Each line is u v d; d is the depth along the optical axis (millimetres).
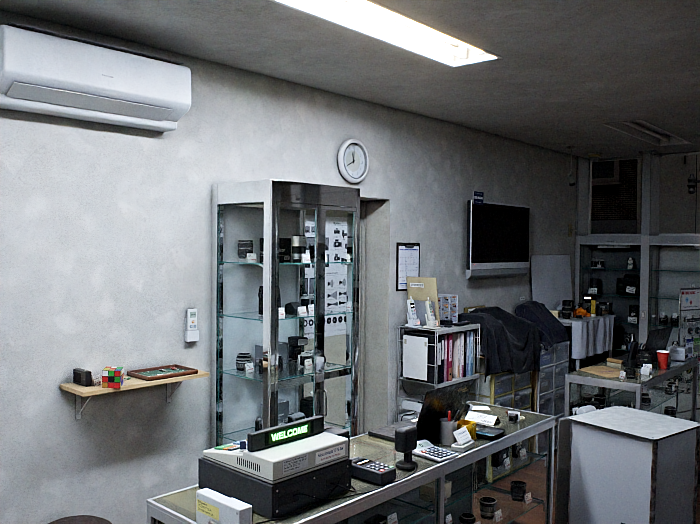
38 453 2651
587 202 6622
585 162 6566
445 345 4233
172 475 3125
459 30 2724
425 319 4330
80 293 2772
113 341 2888
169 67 2831
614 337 6412
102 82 2602
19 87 2404
